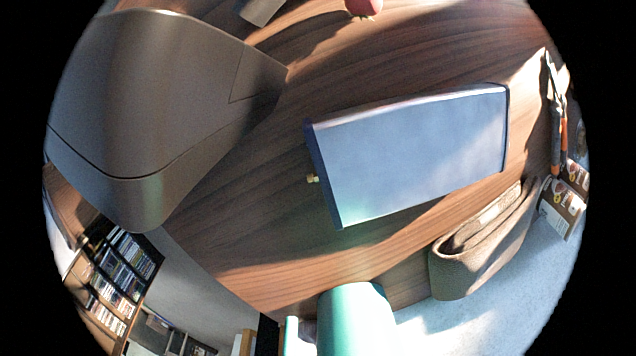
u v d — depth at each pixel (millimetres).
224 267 204
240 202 161
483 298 208
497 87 92
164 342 2123
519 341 87
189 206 163
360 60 114
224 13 93
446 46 104
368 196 127
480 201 171
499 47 95
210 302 1575
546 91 102
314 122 111
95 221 675
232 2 90
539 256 168
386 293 240
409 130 107
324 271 206
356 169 118
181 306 1745
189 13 88
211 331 2143
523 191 146
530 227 226
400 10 95
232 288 227
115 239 871
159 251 1224
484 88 94
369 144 111
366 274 212
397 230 181
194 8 87
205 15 92
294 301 239
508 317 142
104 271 645
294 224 173
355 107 119
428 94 105
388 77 119
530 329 86
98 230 716
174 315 2001
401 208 133
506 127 103
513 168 153
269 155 143
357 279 216
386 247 191
